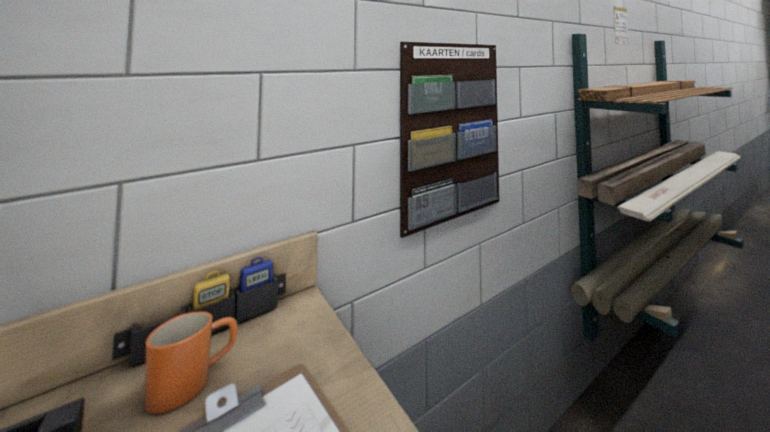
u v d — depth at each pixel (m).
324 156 0.905
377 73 1.016
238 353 0.638
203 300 0.680
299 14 0.891
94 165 0.644
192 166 0.734
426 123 1.097
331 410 0.524
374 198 0.983
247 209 0.790
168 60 0.721
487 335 1.208
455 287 1.137
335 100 0.933
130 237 0.667
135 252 0.670
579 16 1.731
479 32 1.286
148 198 0.687
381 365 0.967
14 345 0.549
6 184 0.579
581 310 1.562
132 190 0.674
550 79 1.537
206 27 0.766
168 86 0.718
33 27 0.609
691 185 1.566
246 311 0.717
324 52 0.924
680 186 1.535
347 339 0.666
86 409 0.537
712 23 3.083
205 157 0.749
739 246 1.896
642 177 1.573
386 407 0.531
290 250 0.805
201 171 0.745
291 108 0.863
